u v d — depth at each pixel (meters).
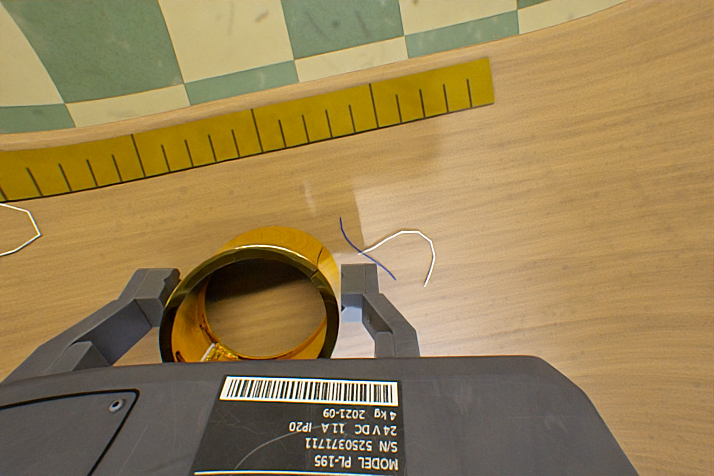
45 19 0.977
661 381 0.178
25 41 0.985
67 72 0.995
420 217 0.163
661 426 0.181
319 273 0.131
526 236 0.165
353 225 0.163
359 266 0.146
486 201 0.162
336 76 0.153
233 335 0.170
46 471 0.090
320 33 0.988
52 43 0.985
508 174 0.160
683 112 0.158
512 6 0.987
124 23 0.976
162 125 0.154
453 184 0.160
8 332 0.167
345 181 0.159
